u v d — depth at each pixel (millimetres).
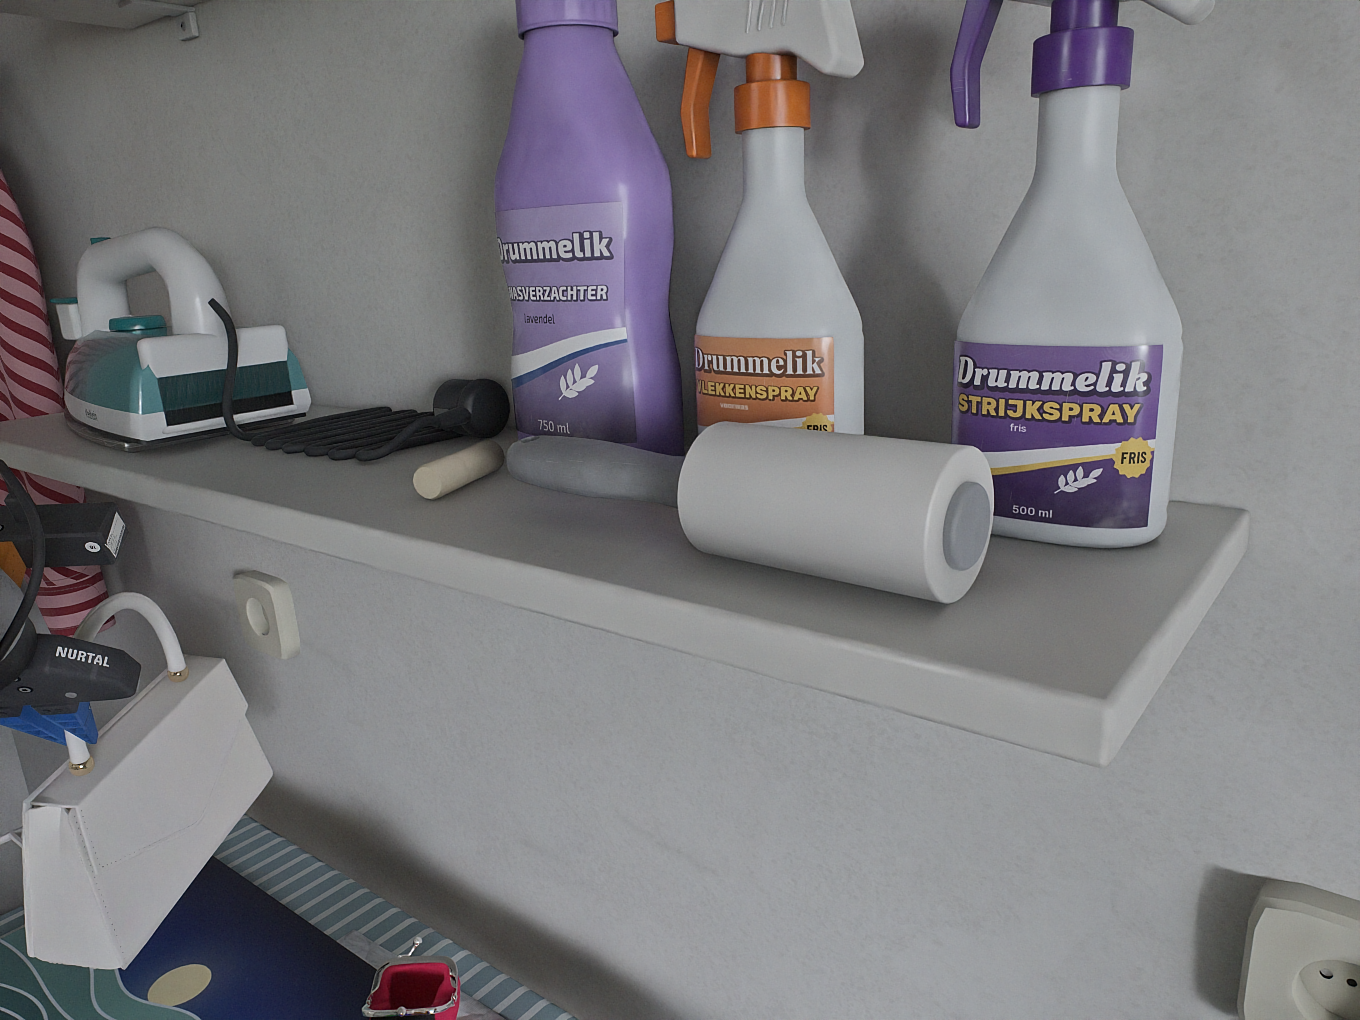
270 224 798
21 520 556
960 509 300
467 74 618
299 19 708
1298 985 433
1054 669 267
